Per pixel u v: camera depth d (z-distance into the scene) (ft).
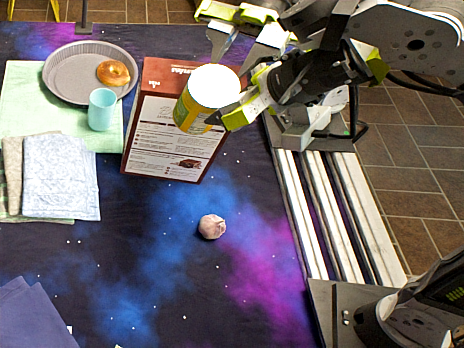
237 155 3.199
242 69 1.999
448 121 6.166
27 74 3.898
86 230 2.911
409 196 5.502
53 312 2.525
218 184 3.059
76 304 2.614
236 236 2.811
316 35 1.412
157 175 3.084
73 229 2.922
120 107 3.571
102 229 2.907
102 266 2.749
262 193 2.991
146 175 3.117
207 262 2.718
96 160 3.262
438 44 1.206
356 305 2.346
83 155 3.146
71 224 2.946
